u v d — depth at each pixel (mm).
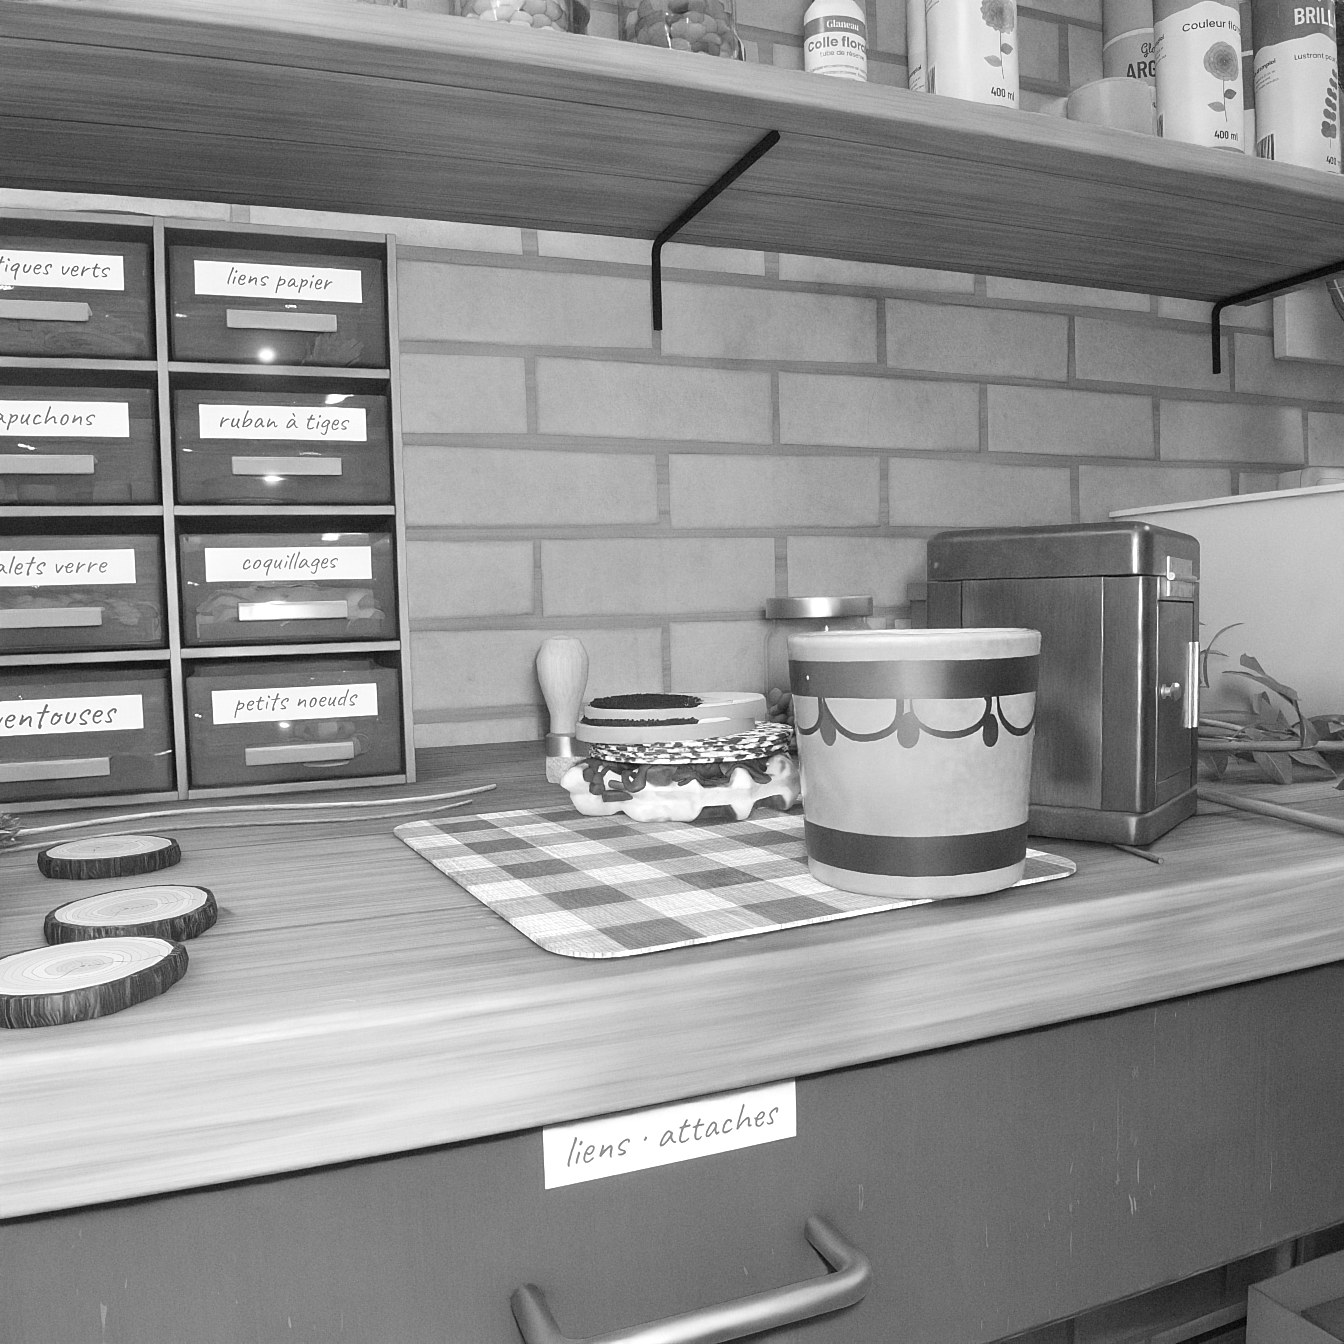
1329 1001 455
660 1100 315
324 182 776
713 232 912
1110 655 442
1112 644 441
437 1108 291
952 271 1061
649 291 955
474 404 905
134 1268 293
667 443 968
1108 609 442
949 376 1068
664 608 971
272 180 768
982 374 1080
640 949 325
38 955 311
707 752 514
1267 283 1083
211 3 555
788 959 327
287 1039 277
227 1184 301
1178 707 478
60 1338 287
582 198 827
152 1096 265
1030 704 377
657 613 970
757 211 865
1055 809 458
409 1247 320
